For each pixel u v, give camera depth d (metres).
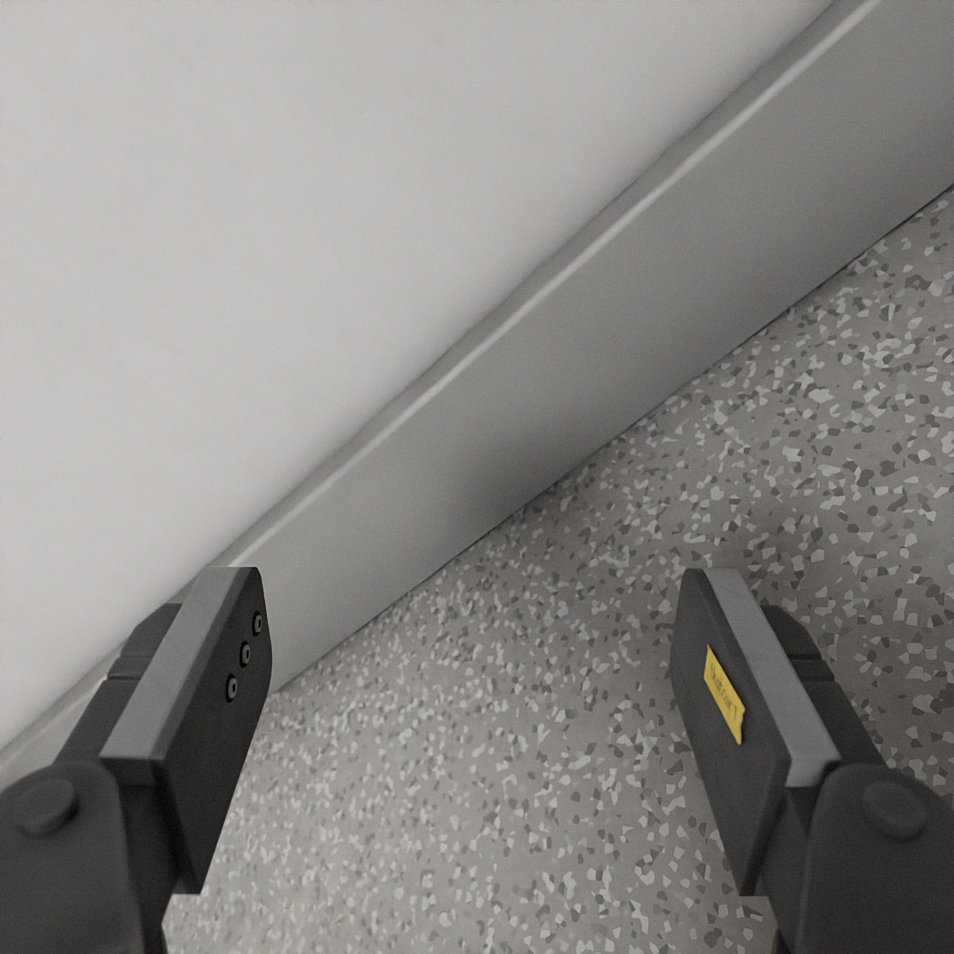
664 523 0.209
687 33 0.160
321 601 0.259
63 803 0.069
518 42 0.154
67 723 0.280
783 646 0.098
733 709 0.089
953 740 0.146
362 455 0.213
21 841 0.067
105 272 0.171
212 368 0.195
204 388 0.199
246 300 0.183
